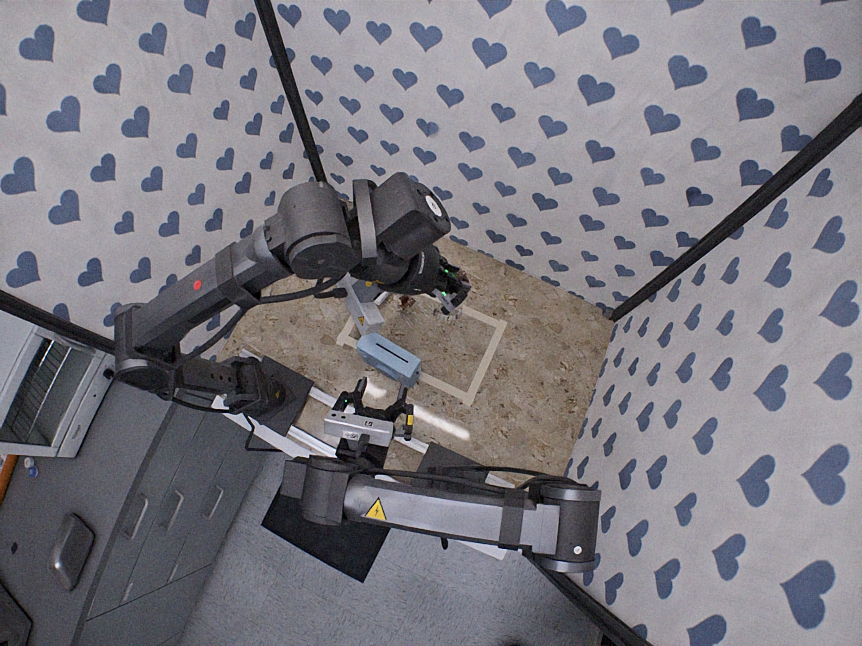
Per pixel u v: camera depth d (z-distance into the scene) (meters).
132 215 0.444
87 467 0.723
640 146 0.437
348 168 0.805
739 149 0.355
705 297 0.480
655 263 0.628
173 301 0.320
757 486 0.258
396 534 1.520
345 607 1.417
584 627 1.391
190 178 0.517
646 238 0.587
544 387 0.803
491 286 0.871
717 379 0.385
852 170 0.232
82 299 0.416
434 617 1.413
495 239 0.817
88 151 0.333
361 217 0.305
